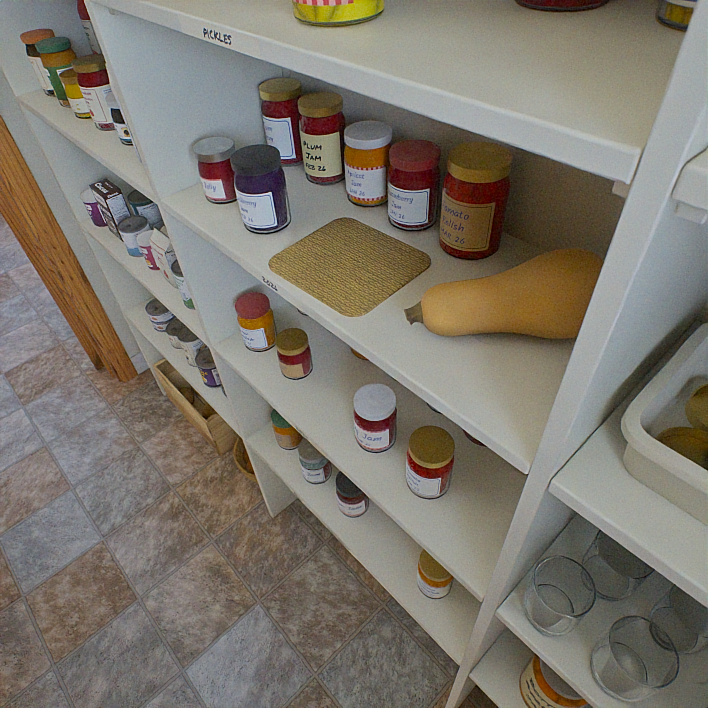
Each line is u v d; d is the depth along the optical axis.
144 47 0.739
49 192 1.607
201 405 2.033
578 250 0.546
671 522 0.438
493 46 0.395
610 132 0.284
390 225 0.775
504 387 0.549
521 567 0.679
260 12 0.504
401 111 0.773
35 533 1.706
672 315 0.476
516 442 0.501
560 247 0.691
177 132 0.834
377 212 0.802
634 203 0.284
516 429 0.511
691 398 0.504
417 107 0.361
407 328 0.619
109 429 1.986
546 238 0.700
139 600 1.539
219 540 1.653
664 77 0.334
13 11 1.182
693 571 0.409
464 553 0.780
